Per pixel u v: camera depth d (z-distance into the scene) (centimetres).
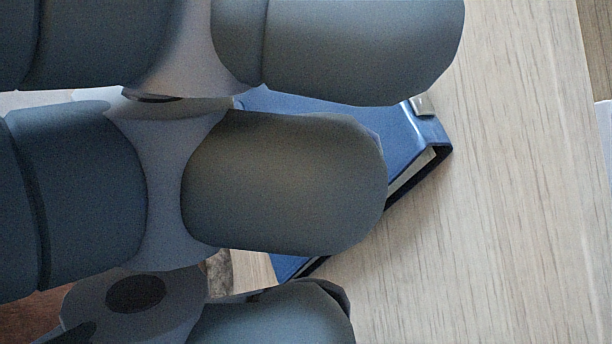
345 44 7.0
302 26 7.0
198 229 9.2
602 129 30.6
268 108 35.4
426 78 7.5
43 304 35.4
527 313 23.8
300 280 11.2
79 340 9.1
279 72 7.4
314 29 7.0
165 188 8.9
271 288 10.5
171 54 7.2
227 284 43.0
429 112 26.1
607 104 30.3
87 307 9.8
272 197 8.8
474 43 25.3
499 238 24.7
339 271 33.5
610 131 30.2
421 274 28.4
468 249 26.1
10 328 34.7
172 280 10.4
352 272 32.6
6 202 7.4
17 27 5.7
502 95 24.3
